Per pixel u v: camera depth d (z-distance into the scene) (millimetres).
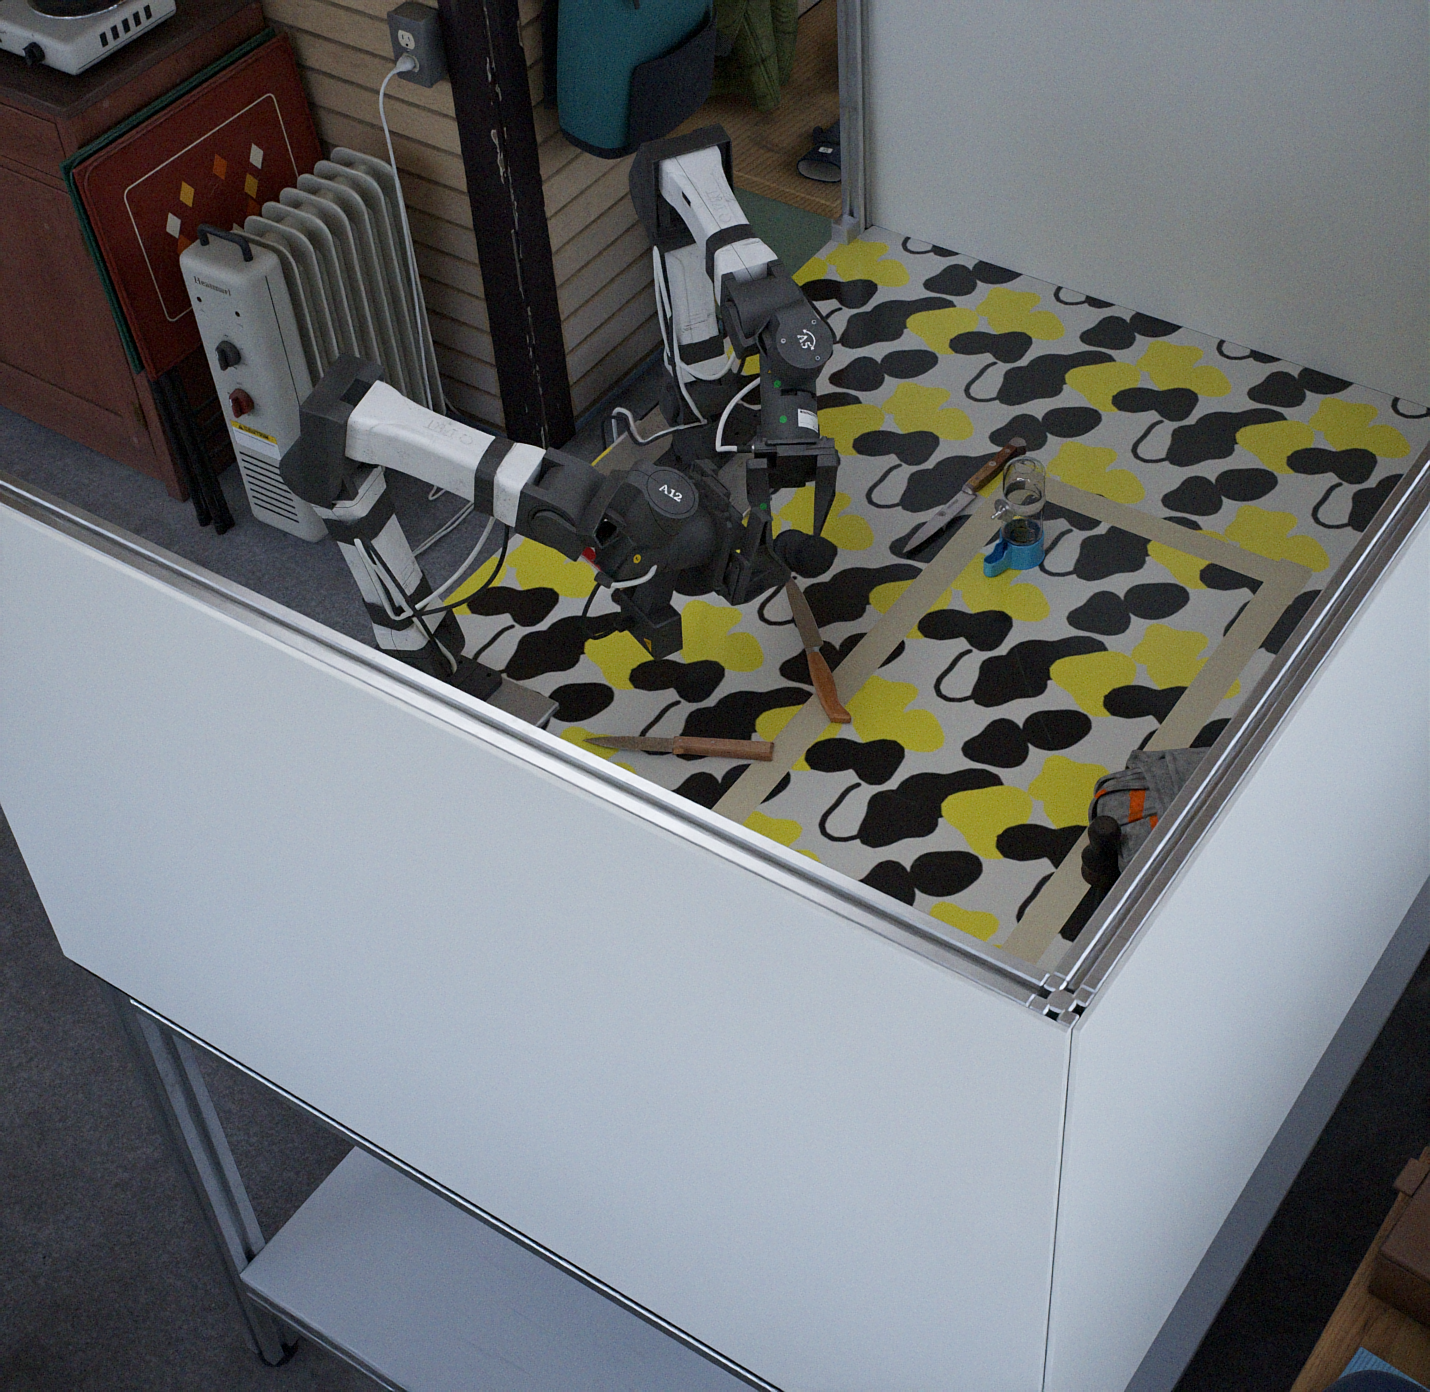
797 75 4061
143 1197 3022
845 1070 1501
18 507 1727
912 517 2662
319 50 3740
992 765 2377
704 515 2165
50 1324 2896
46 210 3699
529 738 1524
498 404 4056
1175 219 2792
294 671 1607
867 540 2638
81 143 3534
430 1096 1944
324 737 1643
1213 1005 1609
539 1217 1969
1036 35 2744
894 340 2906
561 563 2642
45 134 3560
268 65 3720
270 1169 3041
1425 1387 1935
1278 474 2676
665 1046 1631
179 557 1674
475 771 1543
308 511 3760
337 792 1686
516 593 2610
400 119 3723
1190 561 2579
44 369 4051
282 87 3759
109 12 3531
